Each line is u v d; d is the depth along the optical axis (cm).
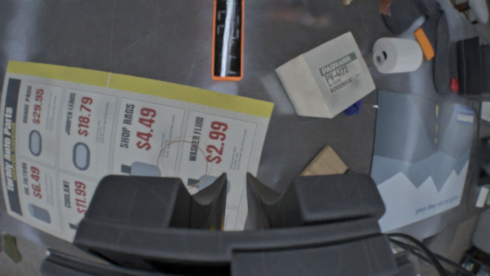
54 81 27.2
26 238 29.1
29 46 25.5
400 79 36.8
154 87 30.3
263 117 32.4
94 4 26.9
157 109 30.6
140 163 30.9
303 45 33.0
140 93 30.0
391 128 37.4
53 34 26.2
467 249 223.4
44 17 25.3
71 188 29.4
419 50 29.6
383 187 38.9
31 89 26.3
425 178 41.2
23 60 25.6
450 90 40.1
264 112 32.2
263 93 33.1
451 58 39.2
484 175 49.3
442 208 44.7
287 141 34.6
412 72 37.2
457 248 211.0
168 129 31.1
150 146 30.8
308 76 23.8
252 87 32.7
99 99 28.9
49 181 28.5
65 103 27.9
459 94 40.2
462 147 43.3
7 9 22.8
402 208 40.9
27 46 25.4
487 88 31.0
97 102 28.9
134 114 30.1
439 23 34.7
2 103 25.0
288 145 34.7
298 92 29.0
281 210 5.1
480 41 31.3
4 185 26.7
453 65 39.6
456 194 45.5
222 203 11.6
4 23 23.2
